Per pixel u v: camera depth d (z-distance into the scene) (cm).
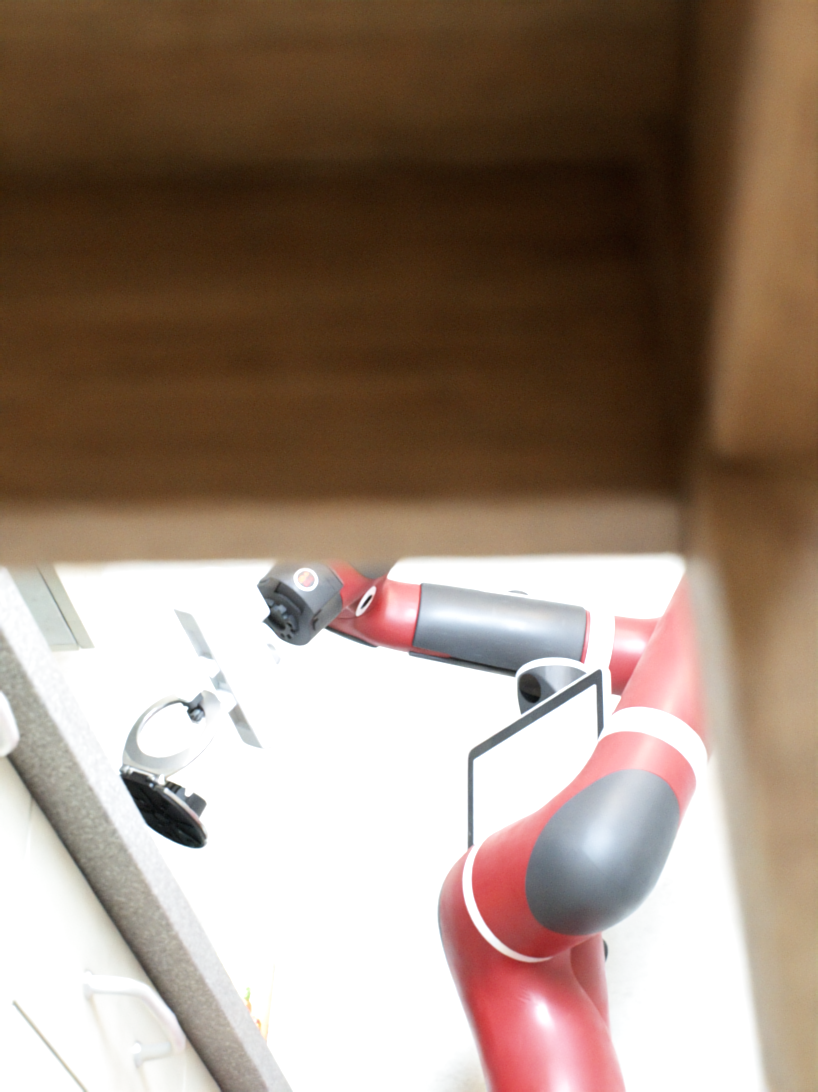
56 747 152.2
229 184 32.4
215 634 236.5
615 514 29.9
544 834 226.3
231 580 236.2
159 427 30.5
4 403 30.8
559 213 31.9
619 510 29.8
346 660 300.8
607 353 30.7
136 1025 183.4
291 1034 277.6
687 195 30.9
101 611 308.5
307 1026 277.9
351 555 30.9
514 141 31.9
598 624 262.5
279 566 31.2
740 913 28.3
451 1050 274.4
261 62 30.6
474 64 30.5
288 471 30.1
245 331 31.2
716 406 27.9
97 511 30.1
